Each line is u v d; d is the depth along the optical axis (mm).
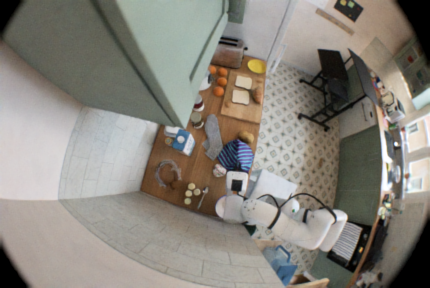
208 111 869
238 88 883
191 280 184
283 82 1959
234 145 752
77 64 100
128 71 108
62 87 184
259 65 956
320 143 1685
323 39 1252
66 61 93
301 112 1817
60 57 84
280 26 644
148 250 247
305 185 1548
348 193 1165
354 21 665
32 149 146
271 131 1755
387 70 747
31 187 135
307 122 1774
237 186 504
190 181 765
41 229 94
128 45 76
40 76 131
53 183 214
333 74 1056
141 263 192
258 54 948
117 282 114
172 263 228
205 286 176
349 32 854
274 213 387
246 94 855
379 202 598
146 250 244
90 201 339
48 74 127
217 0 210
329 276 726
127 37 69
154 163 796
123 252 199
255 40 828
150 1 62
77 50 77
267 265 270
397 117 641
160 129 849
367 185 879
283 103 1859
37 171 161
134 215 411
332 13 802
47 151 195
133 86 136
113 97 183
